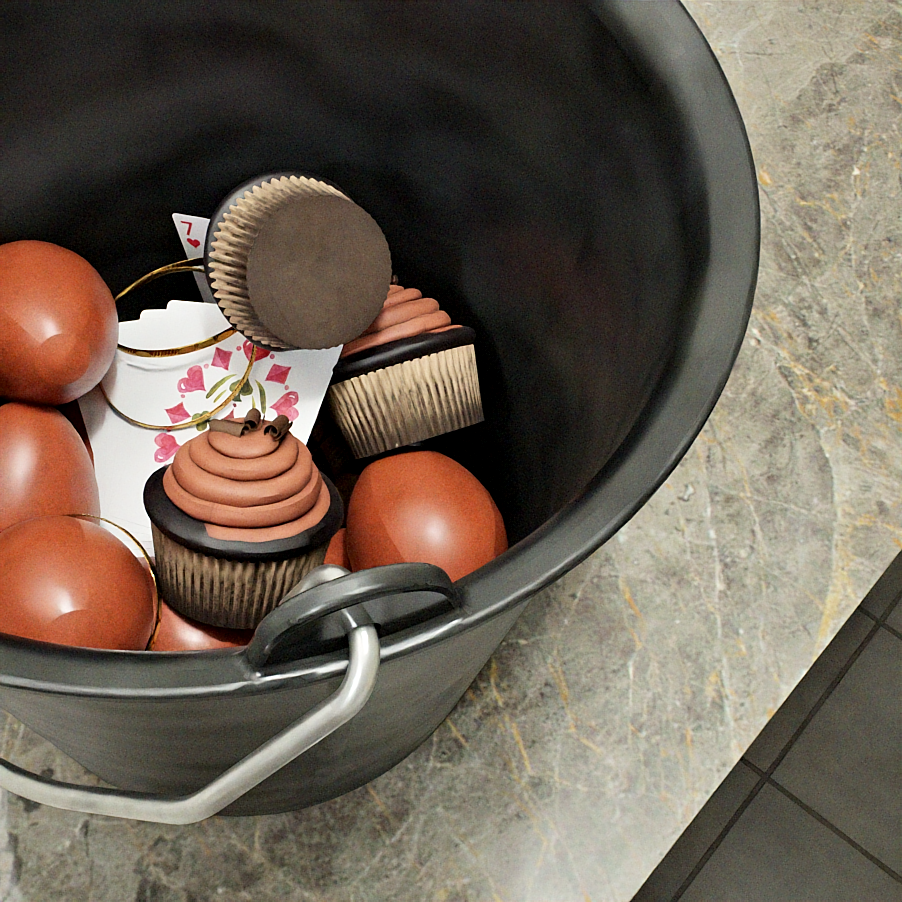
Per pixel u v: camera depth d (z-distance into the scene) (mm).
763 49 795
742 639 622
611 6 445
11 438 511
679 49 430
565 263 511
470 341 558
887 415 681
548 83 483
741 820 1300
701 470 662
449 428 545
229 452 468
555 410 535
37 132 535
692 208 412
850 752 1336
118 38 523
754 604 630
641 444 362
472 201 546
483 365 592
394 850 571
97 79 532
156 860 565
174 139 563
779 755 1332
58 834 569
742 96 777
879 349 699
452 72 513
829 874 1280
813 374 691
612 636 620
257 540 462
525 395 565
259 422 483
